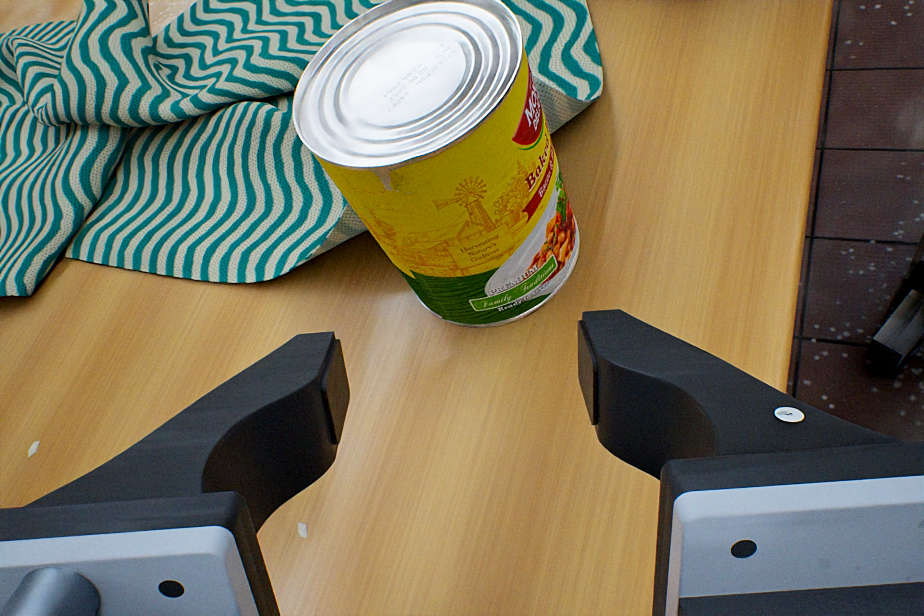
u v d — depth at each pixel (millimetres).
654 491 229
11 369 354
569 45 342
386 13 235
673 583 85
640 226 280
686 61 315
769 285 251
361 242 323
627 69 324
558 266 268
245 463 123
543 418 253
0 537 84
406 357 284
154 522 84
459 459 255
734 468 84
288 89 384
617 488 233
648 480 231
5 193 416
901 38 1369
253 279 326
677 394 119
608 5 349
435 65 214
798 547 80
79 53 387
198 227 361
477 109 199
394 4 234
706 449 112
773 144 280
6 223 409
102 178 392
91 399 327
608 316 147
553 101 285
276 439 128
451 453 257
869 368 1088
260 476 127
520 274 254
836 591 82
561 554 228
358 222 297
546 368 262
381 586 241
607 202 291
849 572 82
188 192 377
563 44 343
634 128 306
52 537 83
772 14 313
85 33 392
